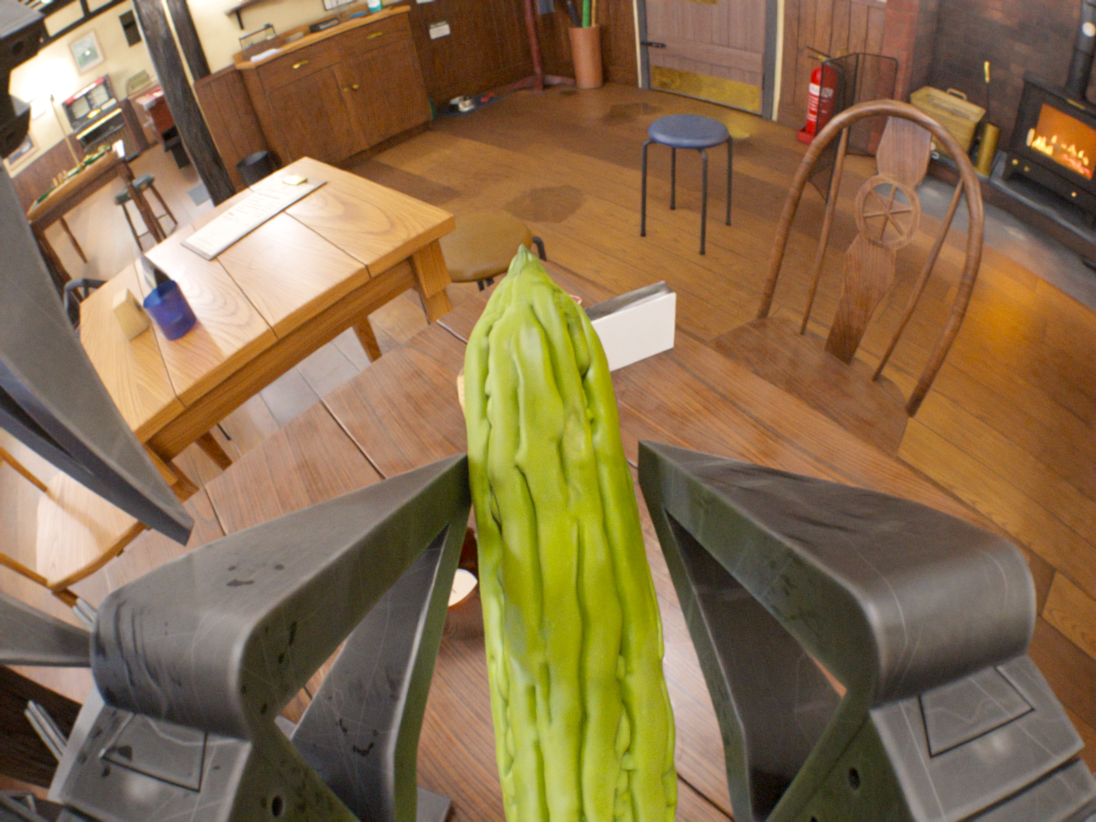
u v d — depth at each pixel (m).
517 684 0.088
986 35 1.903
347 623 0.054
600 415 0.100
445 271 0.939
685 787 0.309
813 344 0.955
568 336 0.098
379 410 0.578
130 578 0.461
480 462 0.102
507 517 0.094
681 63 3.065
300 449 0.554
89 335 0.833
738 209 2.153
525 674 0.087
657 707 0.088
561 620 0.087
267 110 2.501
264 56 2.244
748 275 1.840
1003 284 1.689
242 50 2.327
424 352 0.631
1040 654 0.840
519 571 0.091
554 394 0.094
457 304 1.914
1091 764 0.608
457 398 0.574
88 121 4.599
